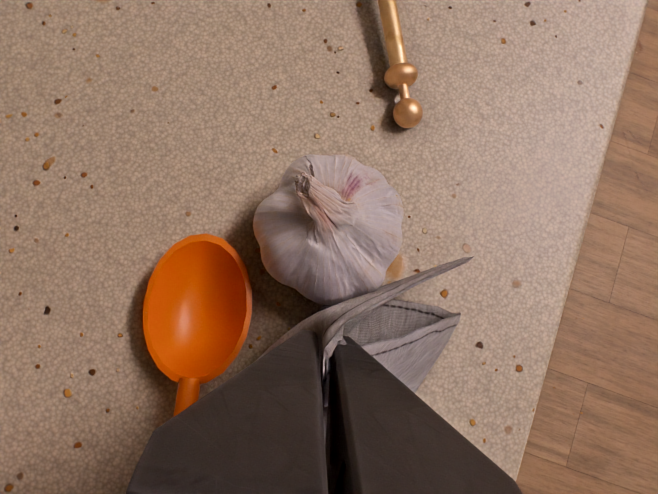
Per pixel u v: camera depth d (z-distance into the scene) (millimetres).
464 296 201
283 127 206
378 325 194
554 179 210
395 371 153
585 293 1150
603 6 224
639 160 1206
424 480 78
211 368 179
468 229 205
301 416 89
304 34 212
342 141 207
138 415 187
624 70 220
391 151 208
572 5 223
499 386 197
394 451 83
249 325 194
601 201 1185
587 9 223
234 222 199
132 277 194
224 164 202
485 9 220
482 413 195
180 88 206
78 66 204
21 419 184
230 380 96
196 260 188
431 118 211
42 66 203
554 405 1109
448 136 210
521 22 220
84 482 182
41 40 205
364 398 99
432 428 93
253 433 81
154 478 68
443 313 191
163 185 199
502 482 81
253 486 70
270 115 206
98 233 195
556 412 1107
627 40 222
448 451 86
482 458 86
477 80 215
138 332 191
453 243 204
